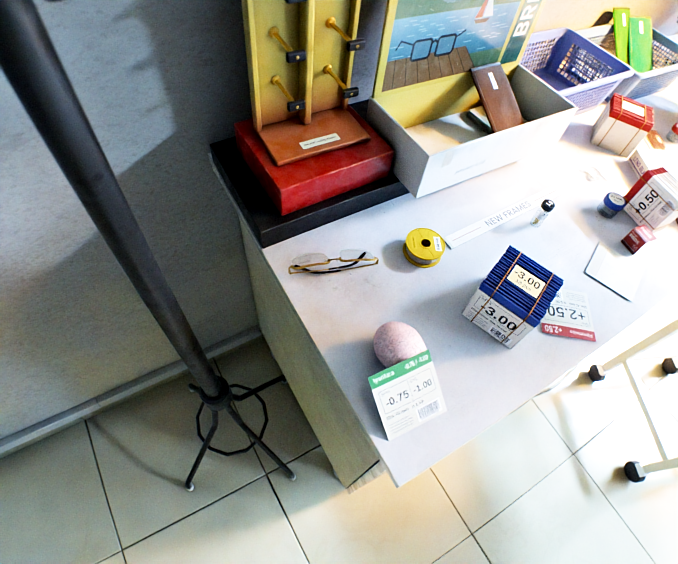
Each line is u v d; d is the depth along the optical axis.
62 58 0.480
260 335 1.403
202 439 1.073
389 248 0.626
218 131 0.693
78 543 1.059
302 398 1.112
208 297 1.079
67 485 1.135
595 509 1.198
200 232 0.870
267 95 0.564
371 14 0.655
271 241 0.603
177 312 0.563
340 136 0.604
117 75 0.533
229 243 0.949
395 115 0.678
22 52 0.235
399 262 0.613
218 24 0.548
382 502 1.181
